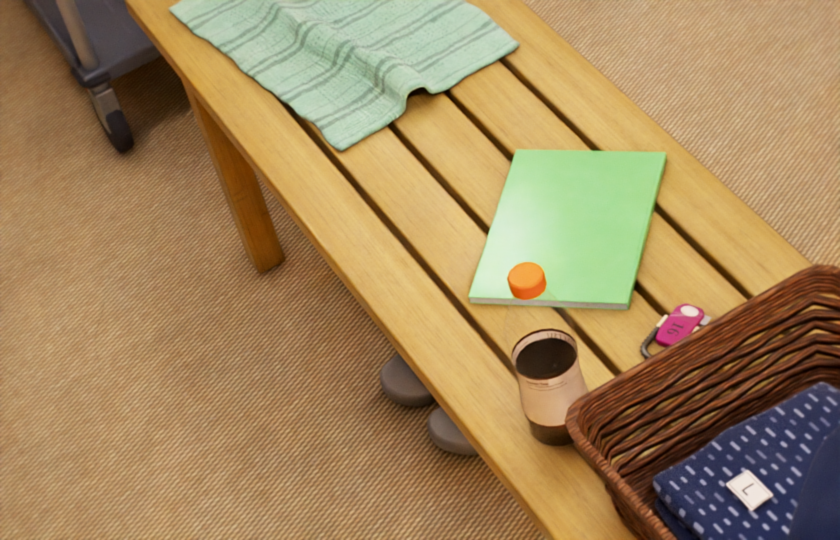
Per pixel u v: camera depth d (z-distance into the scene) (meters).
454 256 2.174
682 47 3.041
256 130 2.399
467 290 2.132
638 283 2.092
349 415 2.648
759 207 2.763
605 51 3.073
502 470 1.949
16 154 3.197
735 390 1.894
